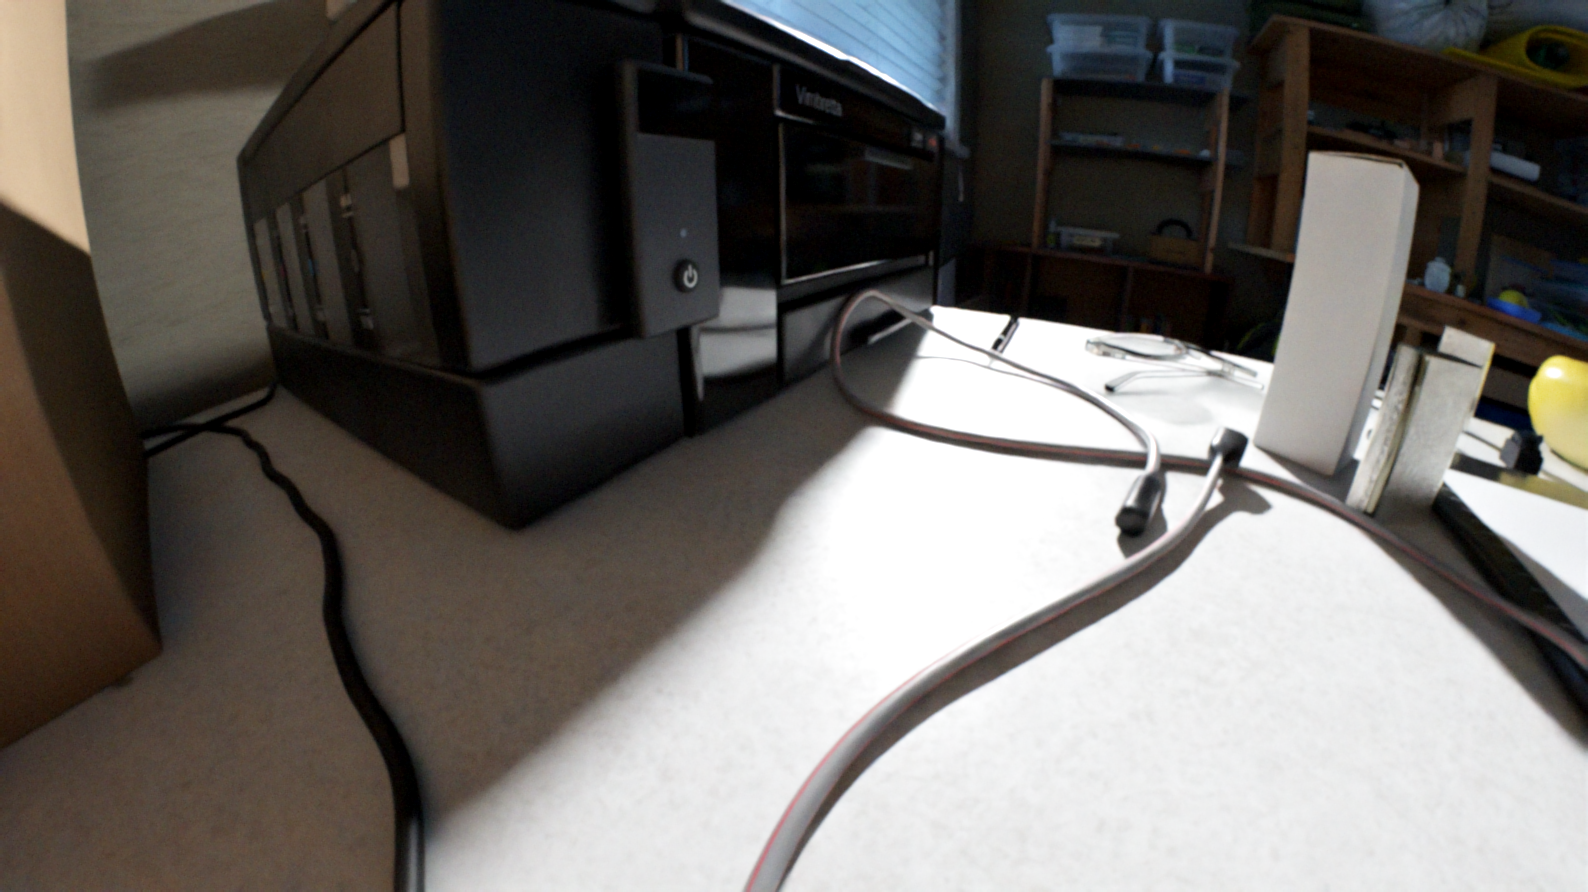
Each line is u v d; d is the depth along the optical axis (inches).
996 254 83.63
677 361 7.72
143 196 8.49
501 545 5.94
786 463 7.82
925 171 14.40
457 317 4.84
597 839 2.92
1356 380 6.11
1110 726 3.54
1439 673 3.03
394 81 4.16
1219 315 61.42
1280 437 7.57
